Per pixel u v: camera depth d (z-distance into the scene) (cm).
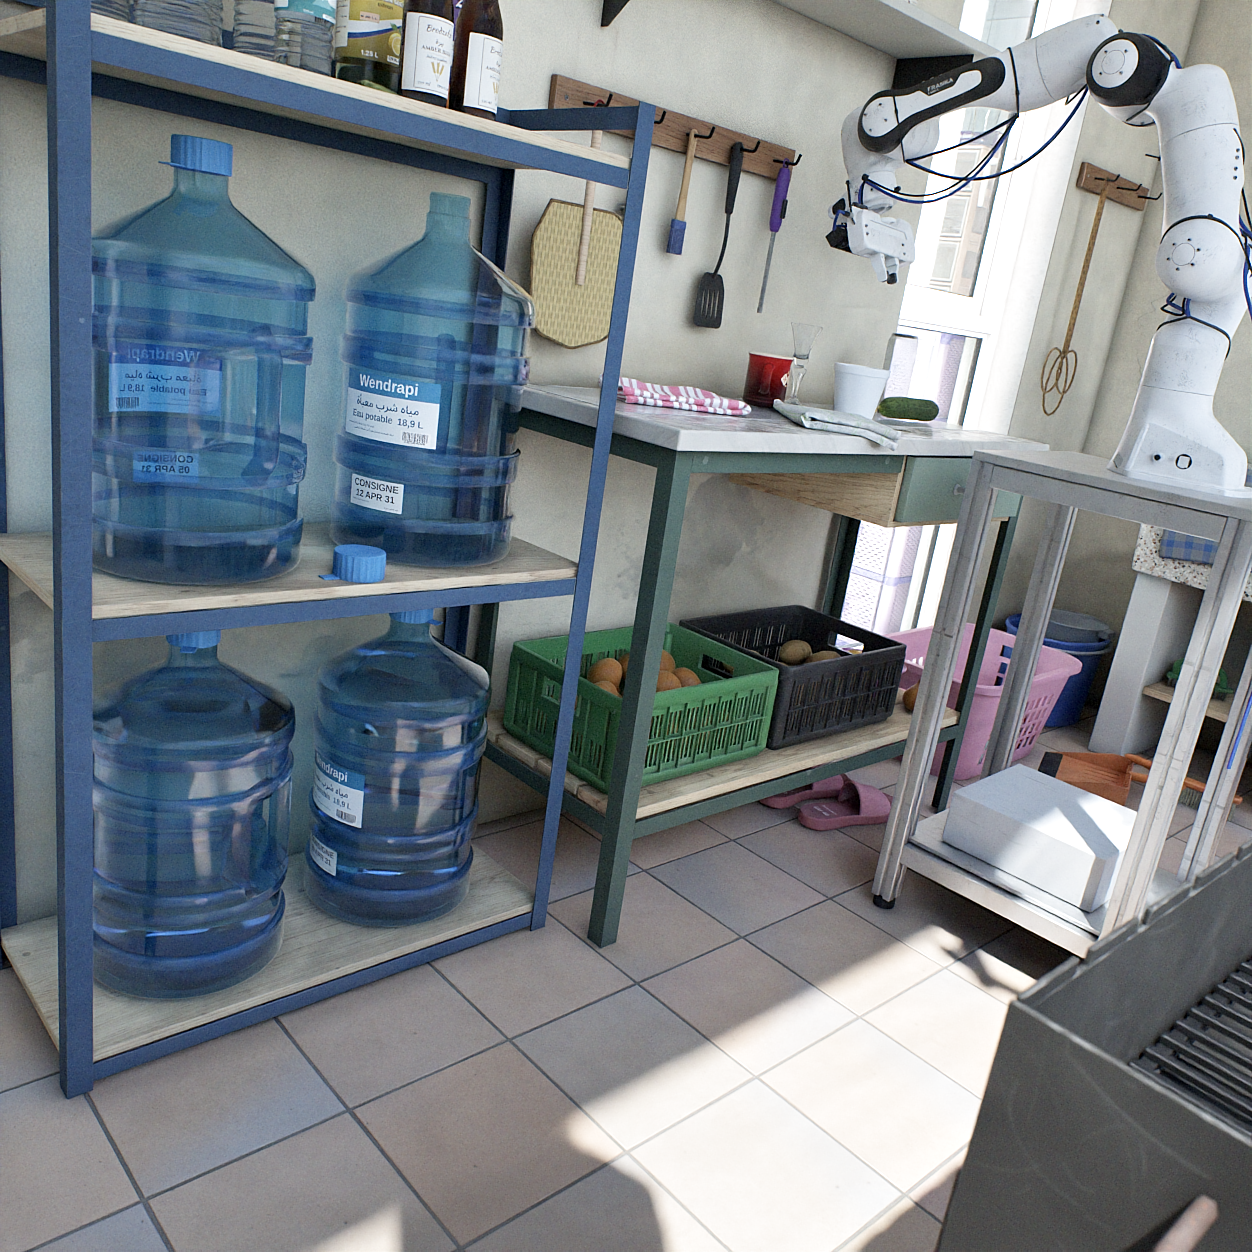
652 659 163.8
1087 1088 38.4
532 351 185.4
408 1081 142.1
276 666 170.9
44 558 129.2
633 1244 122.6
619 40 178.1
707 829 223.3
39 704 148.2
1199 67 164.1
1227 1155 35.1
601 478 158.5
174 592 124.0
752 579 245.7
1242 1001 60.5
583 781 180.5
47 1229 113.9
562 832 213.1
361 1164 128.0
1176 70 165.8
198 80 106.7
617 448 162.7
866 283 240.7
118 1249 112.8
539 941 176.6
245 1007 145.4
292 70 112.7
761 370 202.3
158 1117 130.4
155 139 136.5
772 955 182.4
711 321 208.4
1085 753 291.5
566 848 207.3
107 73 127.2
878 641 230.2
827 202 224.0
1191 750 162.7
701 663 212.1
